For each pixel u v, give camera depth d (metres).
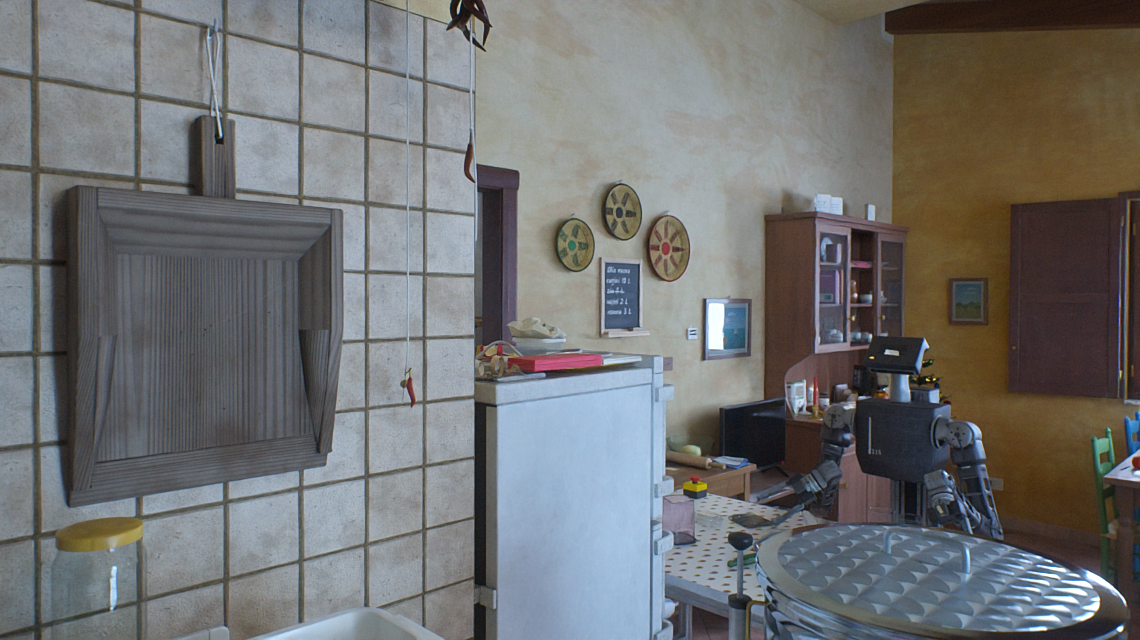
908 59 5.746
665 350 3.874
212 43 0.978
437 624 1.237
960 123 5.484
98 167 0.889
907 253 5.761
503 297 3.099
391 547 1.175
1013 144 5.239
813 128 4.946
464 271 1.267
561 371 1.659
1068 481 5.018
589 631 1.638
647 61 3.744
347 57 1.112
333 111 1.098
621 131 3.614
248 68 1.011
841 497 4.242
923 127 5.670
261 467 1.020
